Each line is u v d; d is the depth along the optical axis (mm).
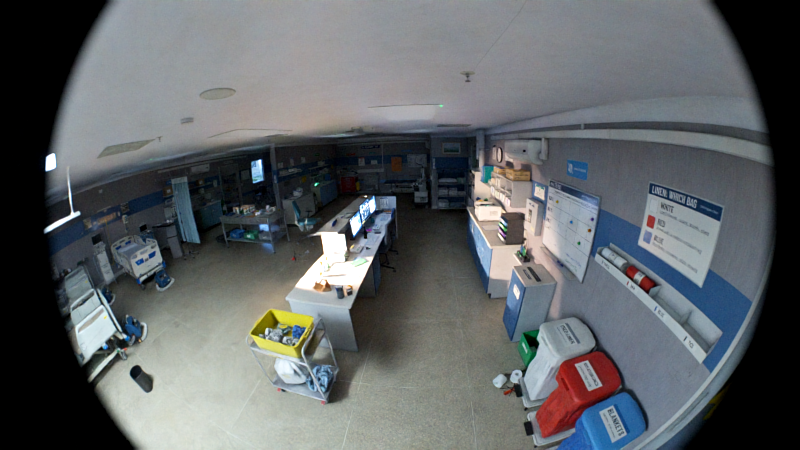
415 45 696
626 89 755
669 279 717
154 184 4260
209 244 5268
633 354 851
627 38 344
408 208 8637
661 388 469
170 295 2728
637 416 482
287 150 6942
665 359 551
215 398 1301
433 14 480
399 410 1663
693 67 244
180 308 2502
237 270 4078
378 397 1810
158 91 478
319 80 1015
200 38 331
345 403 1705
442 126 4431
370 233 4213
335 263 3109
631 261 1093
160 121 834
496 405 1613
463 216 7509
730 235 294
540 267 2488
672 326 536
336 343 2408
